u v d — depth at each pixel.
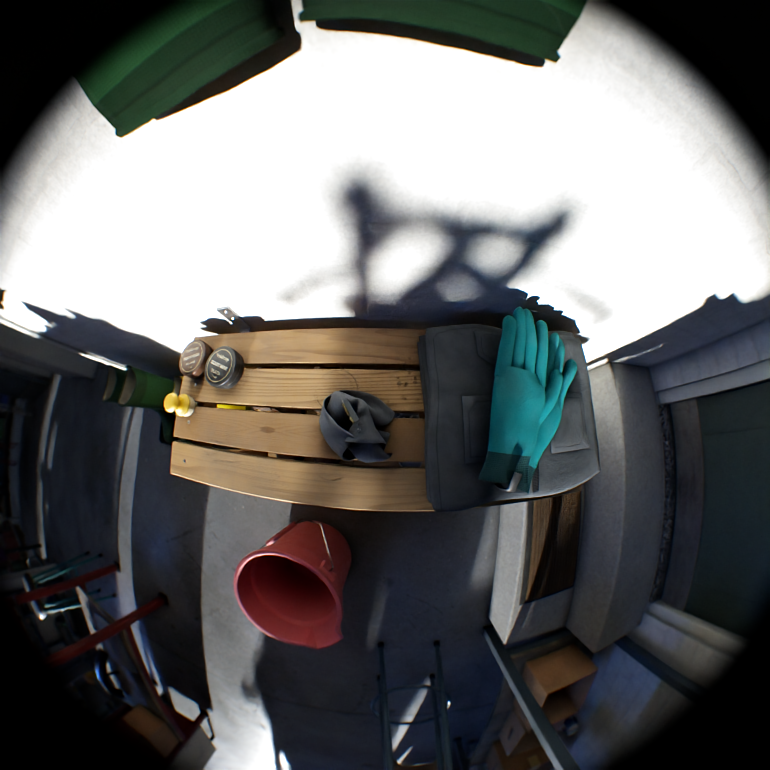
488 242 0.205
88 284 0.170
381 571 0.651
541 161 0.104
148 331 0.372
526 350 0.253
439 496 0.256
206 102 0.054
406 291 0.311
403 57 0.050
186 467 0.311
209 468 0.313
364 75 0.062
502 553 0.615
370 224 0.195
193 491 0.706
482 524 0.692
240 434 0.329
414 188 0.152
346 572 0.554
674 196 0.069
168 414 0.707
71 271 0.128
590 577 0.412
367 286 0.301
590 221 0.142
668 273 0.154
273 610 0.419
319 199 0.161
